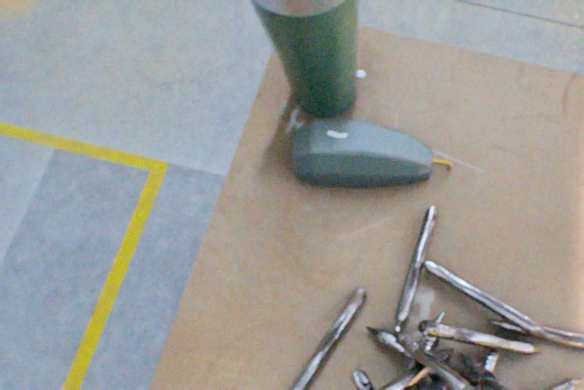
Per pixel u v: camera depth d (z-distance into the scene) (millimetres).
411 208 378
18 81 1307
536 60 1350
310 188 381
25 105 1289
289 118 396
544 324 356
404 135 348
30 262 1181
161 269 1181
